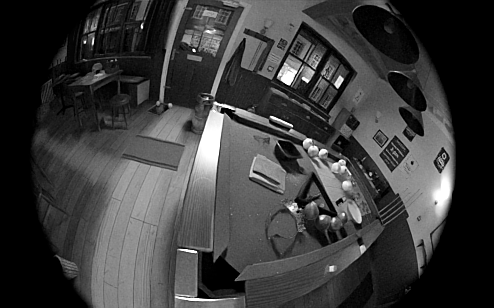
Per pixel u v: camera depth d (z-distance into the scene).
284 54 1.640
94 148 0.878
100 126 1.092
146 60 1.435
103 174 0.805
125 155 1.073
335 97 2.246
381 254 0.966
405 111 0.429
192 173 0.403
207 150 0.504
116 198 0.765
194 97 2.127
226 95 2.156
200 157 0.465
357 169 1.906
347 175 1.035
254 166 0.581
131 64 1.384
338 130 2.382
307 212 0.462
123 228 0.647
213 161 0.477
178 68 1.699
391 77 0.319
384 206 1.352
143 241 0.677
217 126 0.654
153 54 1.397
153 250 0.671
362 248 0.400
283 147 0.836
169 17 0.935
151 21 0.845
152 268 0.565
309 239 0.420
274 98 1.908
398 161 1.223
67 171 0.486
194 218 0.306
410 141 0.955
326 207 0.599
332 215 0.549
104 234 0.504
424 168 0.597
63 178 0.411
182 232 0.266
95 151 0.869
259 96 2.202
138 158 1.138
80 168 0.639
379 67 1.254
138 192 0.925
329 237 0.454
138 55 1.361
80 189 0.542
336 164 0.905
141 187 0.971
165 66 1.603
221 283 0.316
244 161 0.606
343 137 2.393
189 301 0.146
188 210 0.315
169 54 1.478
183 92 2.026
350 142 2.528
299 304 0.623
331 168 0.991
